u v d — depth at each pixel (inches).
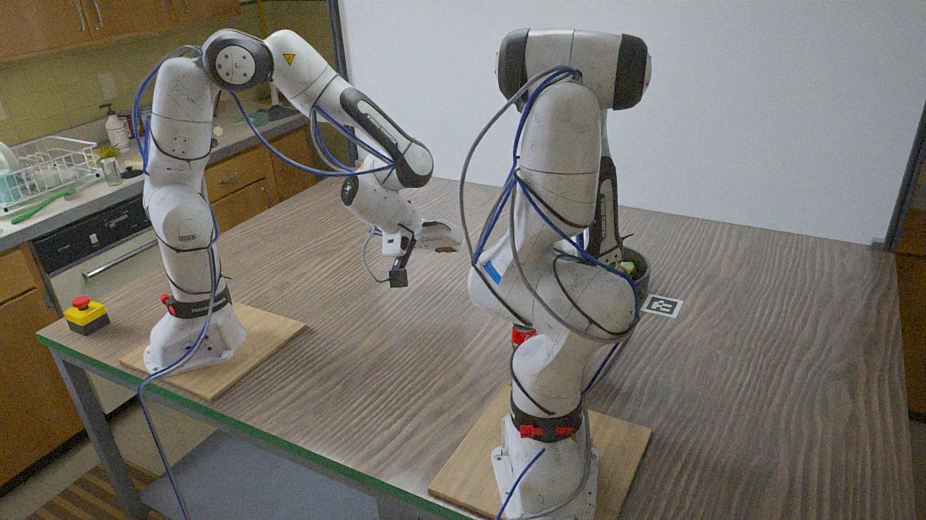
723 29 66.46
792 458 42.99
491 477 42.24
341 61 90.94
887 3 58.70
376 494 44.99
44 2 86.68
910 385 86.50
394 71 88.60
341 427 47.84
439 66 84.82
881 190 66.03
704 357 53.18
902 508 38.92
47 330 61.59
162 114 46.91
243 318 60.97
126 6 97.16
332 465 45.34
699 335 55.94
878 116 63.18
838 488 40.56
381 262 70.75
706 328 56.81
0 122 96.63
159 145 47.71
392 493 43.20
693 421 46.61
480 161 88.48
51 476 90.69
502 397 49.24
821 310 58.41
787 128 67.78
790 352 53.18
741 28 65.60
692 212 77.10
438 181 91.75
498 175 88.10
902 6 58.25
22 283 81.10
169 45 119.62
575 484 38.37
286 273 69.55
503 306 36.51
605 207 42.62
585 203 33.45
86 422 66.63
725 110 70.01
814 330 55.74
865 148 65.02
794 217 71.56
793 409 47.17
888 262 65.52
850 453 43.09
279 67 48.50
